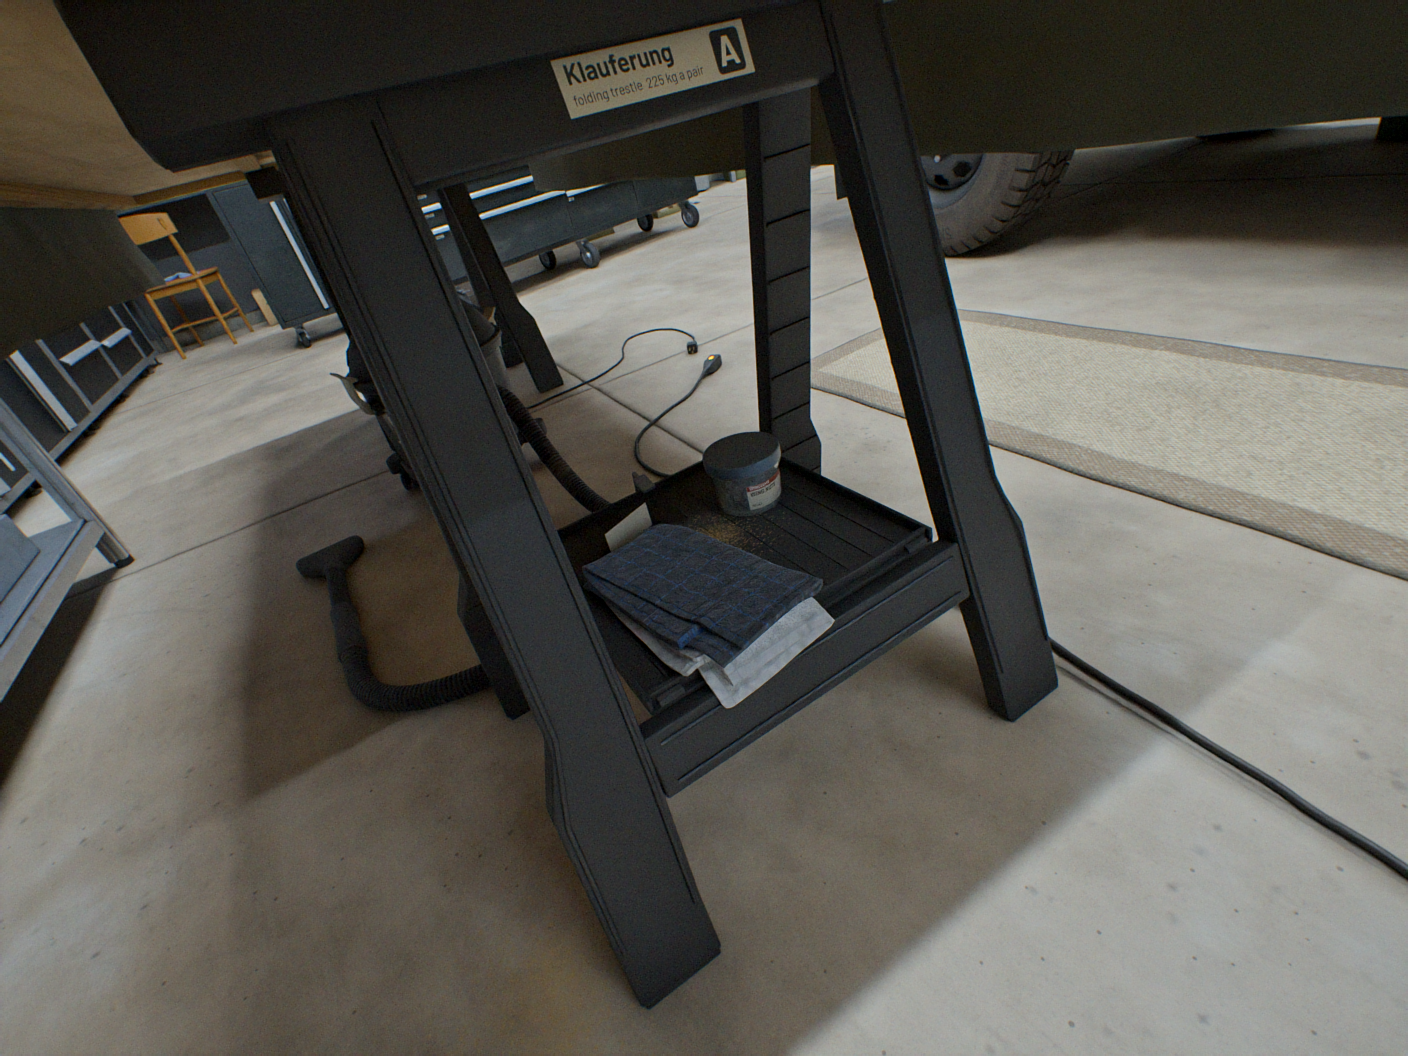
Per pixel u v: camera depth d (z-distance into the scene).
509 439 0.439
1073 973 0.530
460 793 0.822
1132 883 0.574
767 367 0.795
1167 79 0.641
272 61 0.347
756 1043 0.539
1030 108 0.764
